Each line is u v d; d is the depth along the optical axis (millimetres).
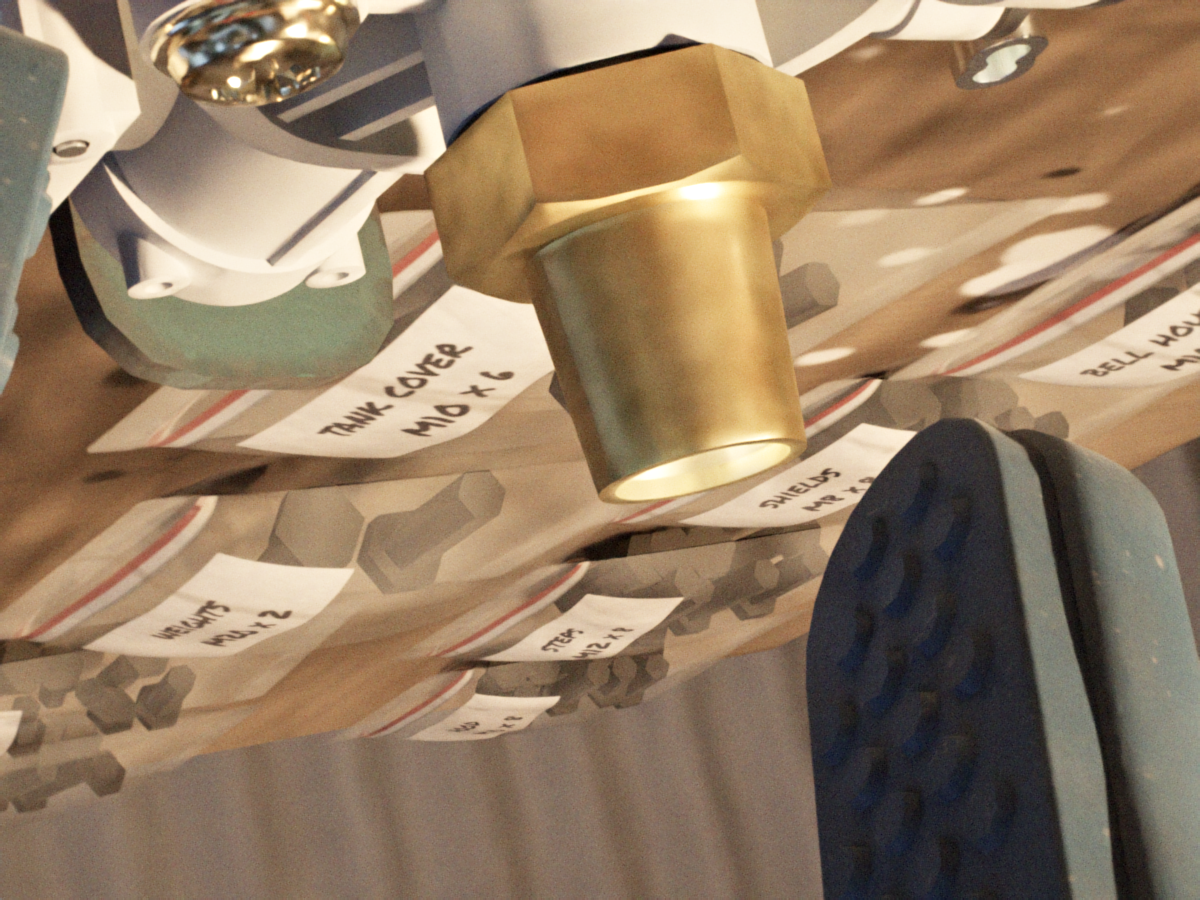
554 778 1652
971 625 114
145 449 517
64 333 431
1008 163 471
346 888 1575
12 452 494
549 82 148
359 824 1583
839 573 128
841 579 128
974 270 541
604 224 149
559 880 1640
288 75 147
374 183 185
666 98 148
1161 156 491
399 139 175
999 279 553
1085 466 120
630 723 1692
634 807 1677
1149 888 102
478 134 151
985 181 479
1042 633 111
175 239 194
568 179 147
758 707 1724
